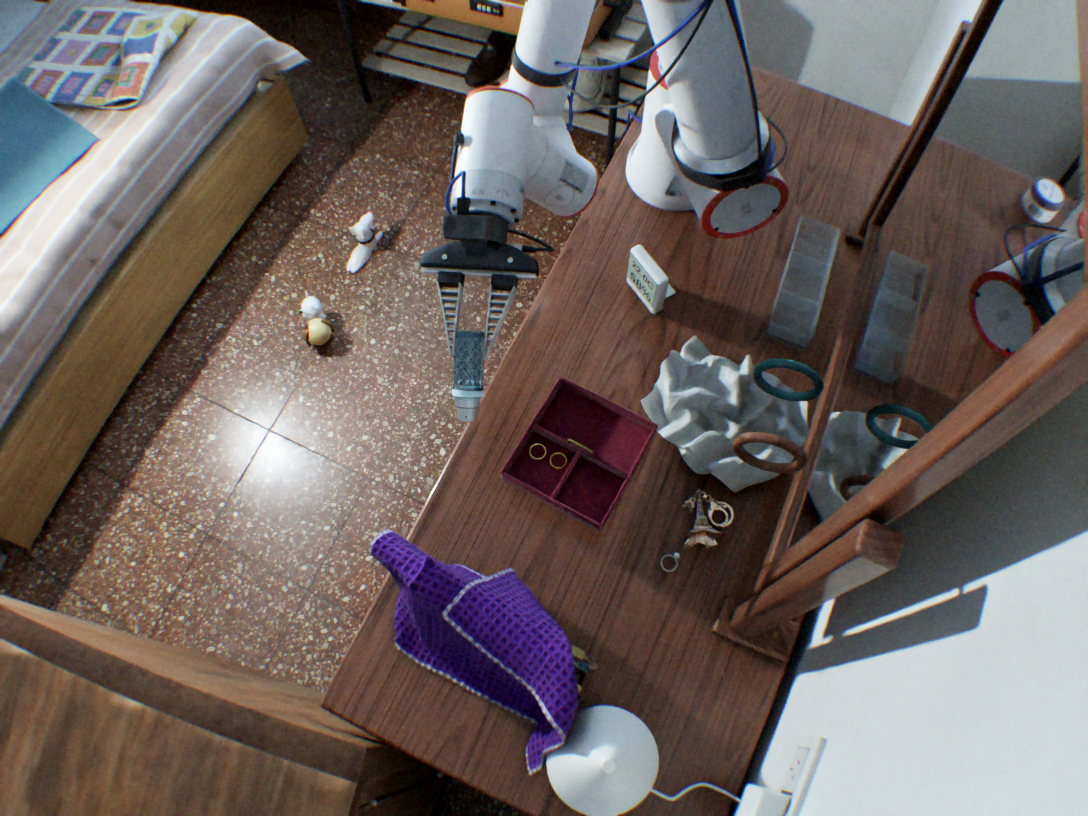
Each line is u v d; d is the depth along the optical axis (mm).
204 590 1665
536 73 808
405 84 2304
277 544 1705
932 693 449
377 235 2027
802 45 1833
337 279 1998
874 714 531
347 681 815
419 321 1931
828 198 1061
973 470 539
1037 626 354
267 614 1638
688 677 801
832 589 536
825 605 809
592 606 839
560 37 763
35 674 755
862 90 1863
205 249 1923
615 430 882
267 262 2036
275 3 2553
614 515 881
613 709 723
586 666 689
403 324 1930
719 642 815
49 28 1789
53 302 1478
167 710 738
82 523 1743
